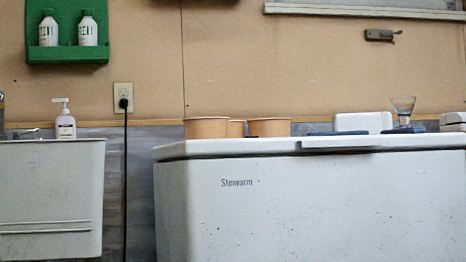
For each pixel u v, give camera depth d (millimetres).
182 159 2370
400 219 2434
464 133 2514
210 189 2274
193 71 2944
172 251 2460
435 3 3316
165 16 2927
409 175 2450
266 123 2582
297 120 3010
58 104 2803
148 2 2912
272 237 2317
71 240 2168
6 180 2117
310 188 2357
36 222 2138
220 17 2984
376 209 2413
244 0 3014
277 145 2332
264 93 3015
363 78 3132
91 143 2181
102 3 2853
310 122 3027
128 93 2869
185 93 2932
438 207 2473
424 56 3215
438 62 3232
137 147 2842
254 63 3011
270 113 3017
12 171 2122
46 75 2796
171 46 2927
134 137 2841
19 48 2774
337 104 3094
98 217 2197
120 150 2825
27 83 2776
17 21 2777
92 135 2800
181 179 2307
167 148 2484
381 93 3150
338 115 2734
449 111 3233
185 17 2947
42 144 2143
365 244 2396
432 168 2474
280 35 3046
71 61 2764
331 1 3181
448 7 3332
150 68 2901
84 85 2832
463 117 2943
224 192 2285
